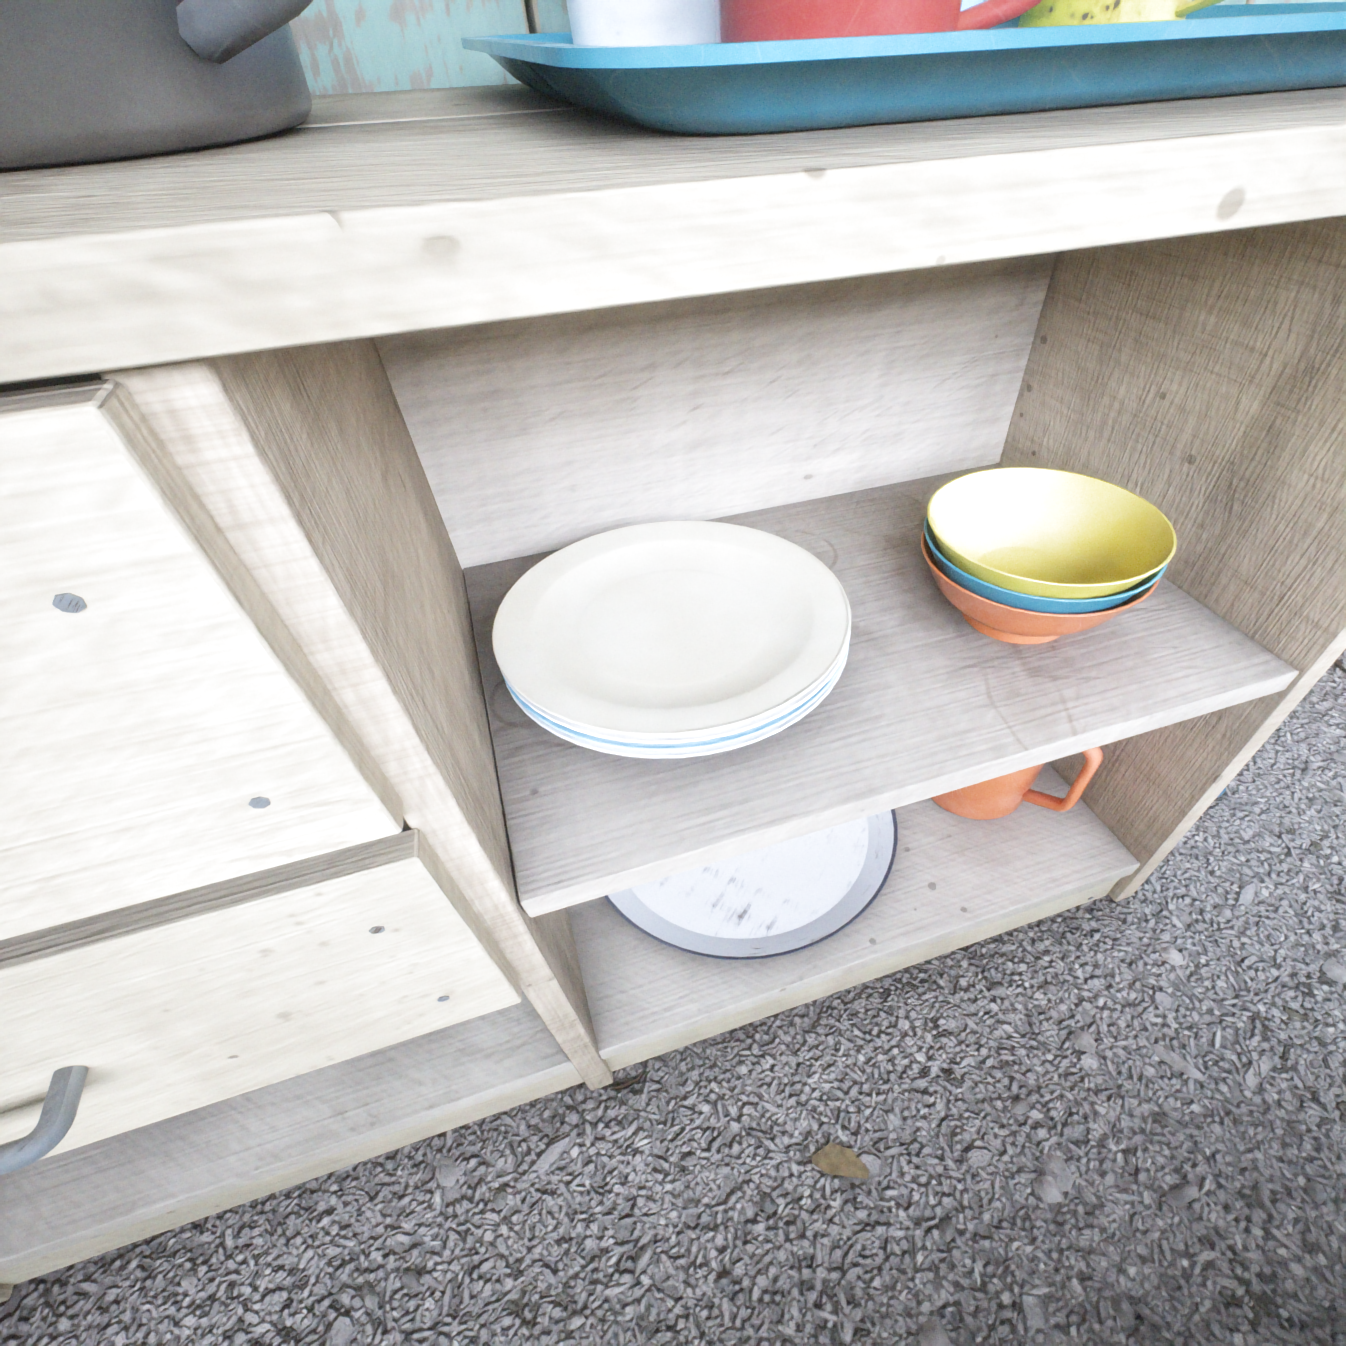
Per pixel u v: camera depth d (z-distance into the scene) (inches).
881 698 19.85
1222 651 20.86
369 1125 22.48
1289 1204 23.03
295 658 8.87
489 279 6.46
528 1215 23.40
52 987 11.23
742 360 23.13
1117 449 24.11
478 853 13.55
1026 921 29.91
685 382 23.04
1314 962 28.72
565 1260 22.52
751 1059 26.68
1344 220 16.35
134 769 8.82
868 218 7.12
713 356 22.73
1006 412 28.07
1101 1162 24.00
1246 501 20.37
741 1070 26.23
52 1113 12.33
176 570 7.27
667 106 8.05
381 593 11.25
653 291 6.98
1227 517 21.04
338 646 9.34
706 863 17.00
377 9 15.53
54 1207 21.15
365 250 6.01
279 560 8.27
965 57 8.14
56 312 5.67
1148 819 27.50
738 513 27.37
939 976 28.74
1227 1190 23.34
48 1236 20.64
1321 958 28.83
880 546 25.43
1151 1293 21.55
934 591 23.39
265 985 13.11
